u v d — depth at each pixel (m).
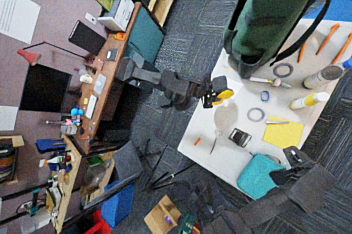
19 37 0.915
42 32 1.015
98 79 1.269
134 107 2.010
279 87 0.539
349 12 0.705
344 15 0.716
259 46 0.417
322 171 0.243
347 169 0.865
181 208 1.485
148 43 1.579
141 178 1.826
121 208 1.690
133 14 1.269
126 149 1.377
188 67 1.584
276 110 0.539
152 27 1.519
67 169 1.286
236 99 0.622
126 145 1.383
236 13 0.532
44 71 1.024
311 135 0.982
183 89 0.361
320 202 0.224
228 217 0.275
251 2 0.319
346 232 0.835
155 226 1.407
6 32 0.848
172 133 1.625
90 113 1.262
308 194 0.236
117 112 2.141
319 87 0.474
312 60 0.489
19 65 0.982
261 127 0.562
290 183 0.273
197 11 1.583
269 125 0.546
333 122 0.923
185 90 0.363
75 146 1.427
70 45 1.224
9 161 1.057
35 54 0.849
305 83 0.472
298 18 0.322
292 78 0.519
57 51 1.158
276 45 0.406
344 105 0.898
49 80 1.080
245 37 0.415
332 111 0.930
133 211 1.859
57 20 1.060
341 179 0.876
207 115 0.688
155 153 1.632
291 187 0.253
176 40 1.709
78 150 1.386
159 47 1.835
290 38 0.530
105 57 1.246
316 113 0.474
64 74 1.158
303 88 0.499
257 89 0.581
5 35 0.851
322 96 0.354
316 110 0.474
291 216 1.000
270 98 0.553
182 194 0.667
